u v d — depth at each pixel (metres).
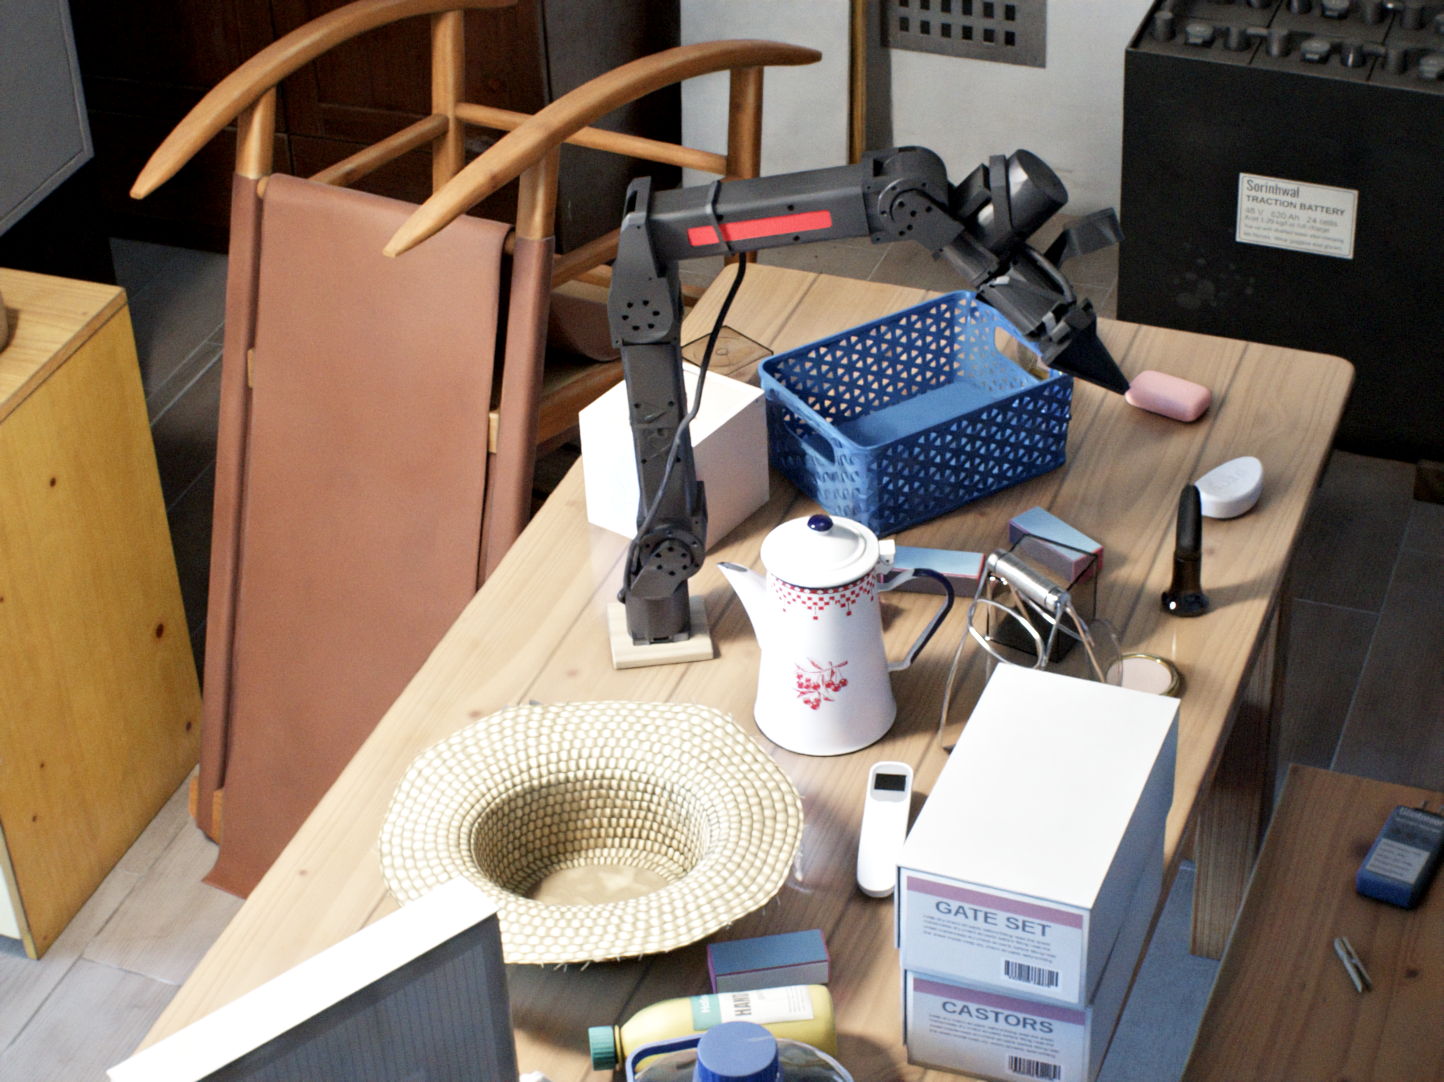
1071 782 2.149
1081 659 2.622
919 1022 2.176
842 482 2.781
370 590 3.375
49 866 3.438
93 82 4.742
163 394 4.536
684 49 3.347
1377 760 3.655
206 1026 1.891
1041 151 4.837
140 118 4.750
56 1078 3.283
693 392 2.788
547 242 3.163
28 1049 3.324
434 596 3.336
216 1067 1.859
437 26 3.664
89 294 3.362
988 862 2.079
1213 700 2.563
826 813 2.461
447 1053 2.007
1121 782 2.146
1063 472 2.876
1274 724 3.154
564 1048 2.239
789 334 3.121
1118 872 2.111
